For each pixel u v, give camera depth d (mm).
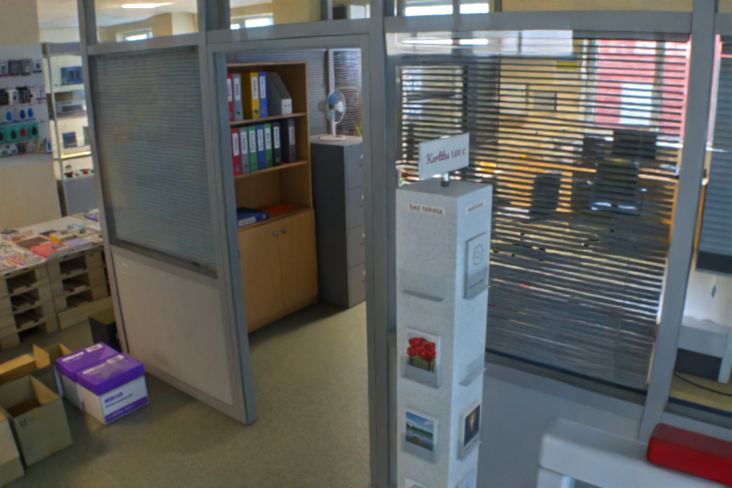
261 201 4699
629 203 1827
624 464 613
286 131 4433
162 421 3305
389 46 2170
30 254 4222
